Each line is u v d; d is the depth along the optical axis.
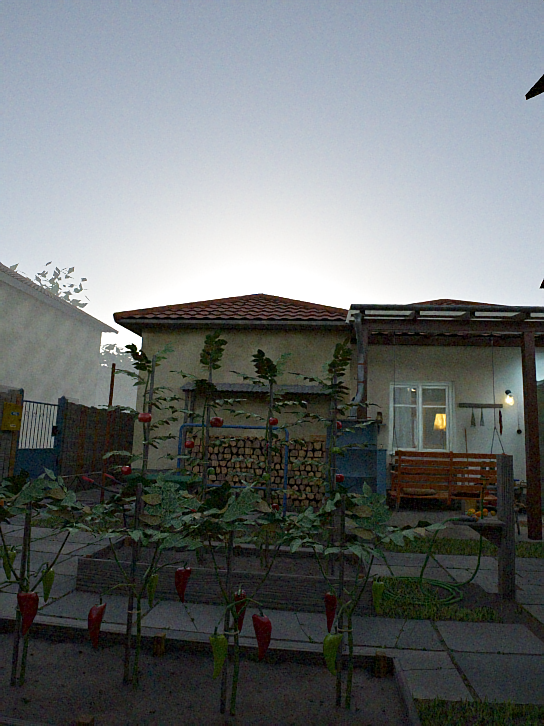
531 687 1.945
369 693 1.642
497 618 2.790
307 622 2.668
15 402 6.372
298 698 1.578
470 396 7.944
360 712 1.514
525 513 7.415
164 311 8.320
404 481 7.826
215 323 7.633
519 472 7.651
